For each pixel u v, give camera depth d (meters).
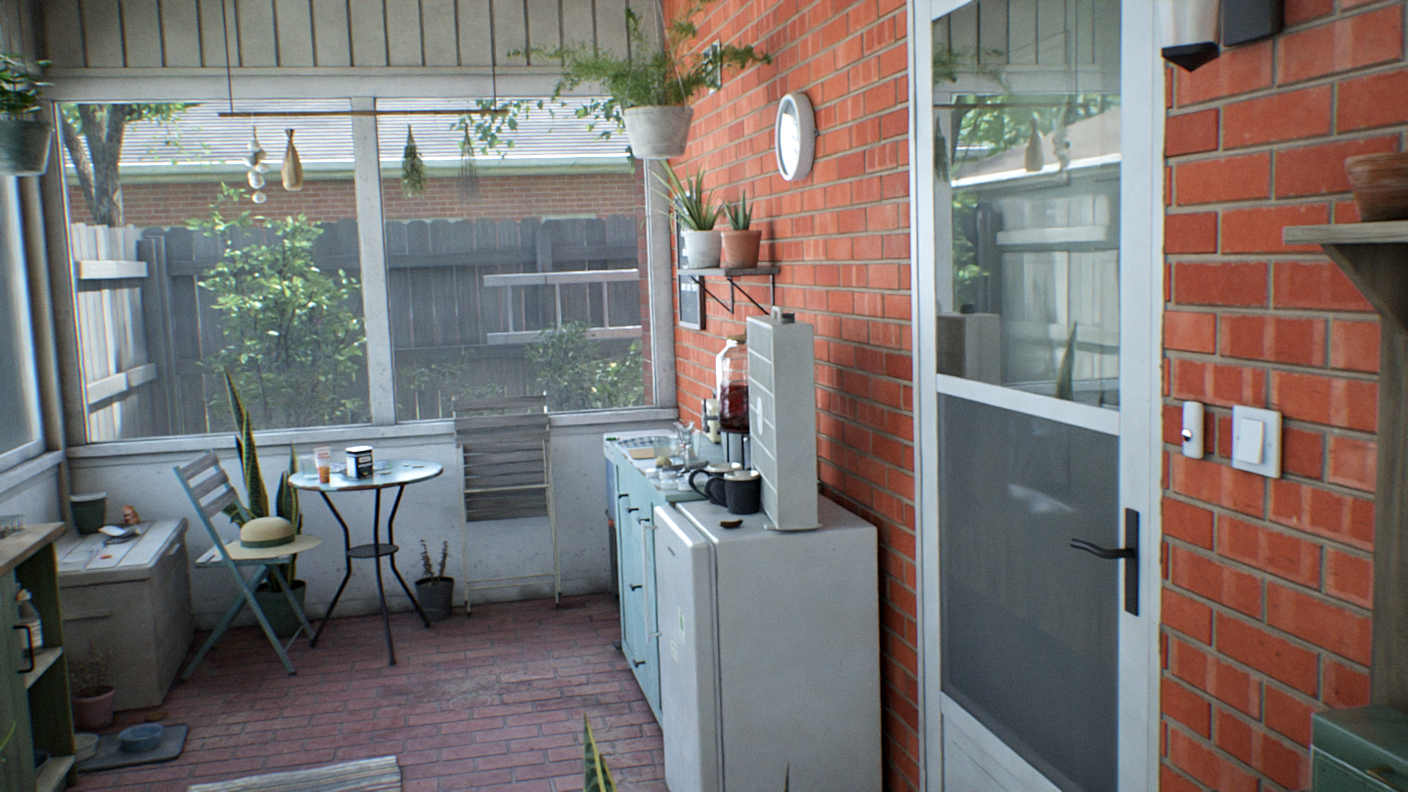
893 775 3.006
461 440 5.212
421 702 4.188
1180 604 1.774
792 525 2.868
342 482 4.539
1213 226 1.647
